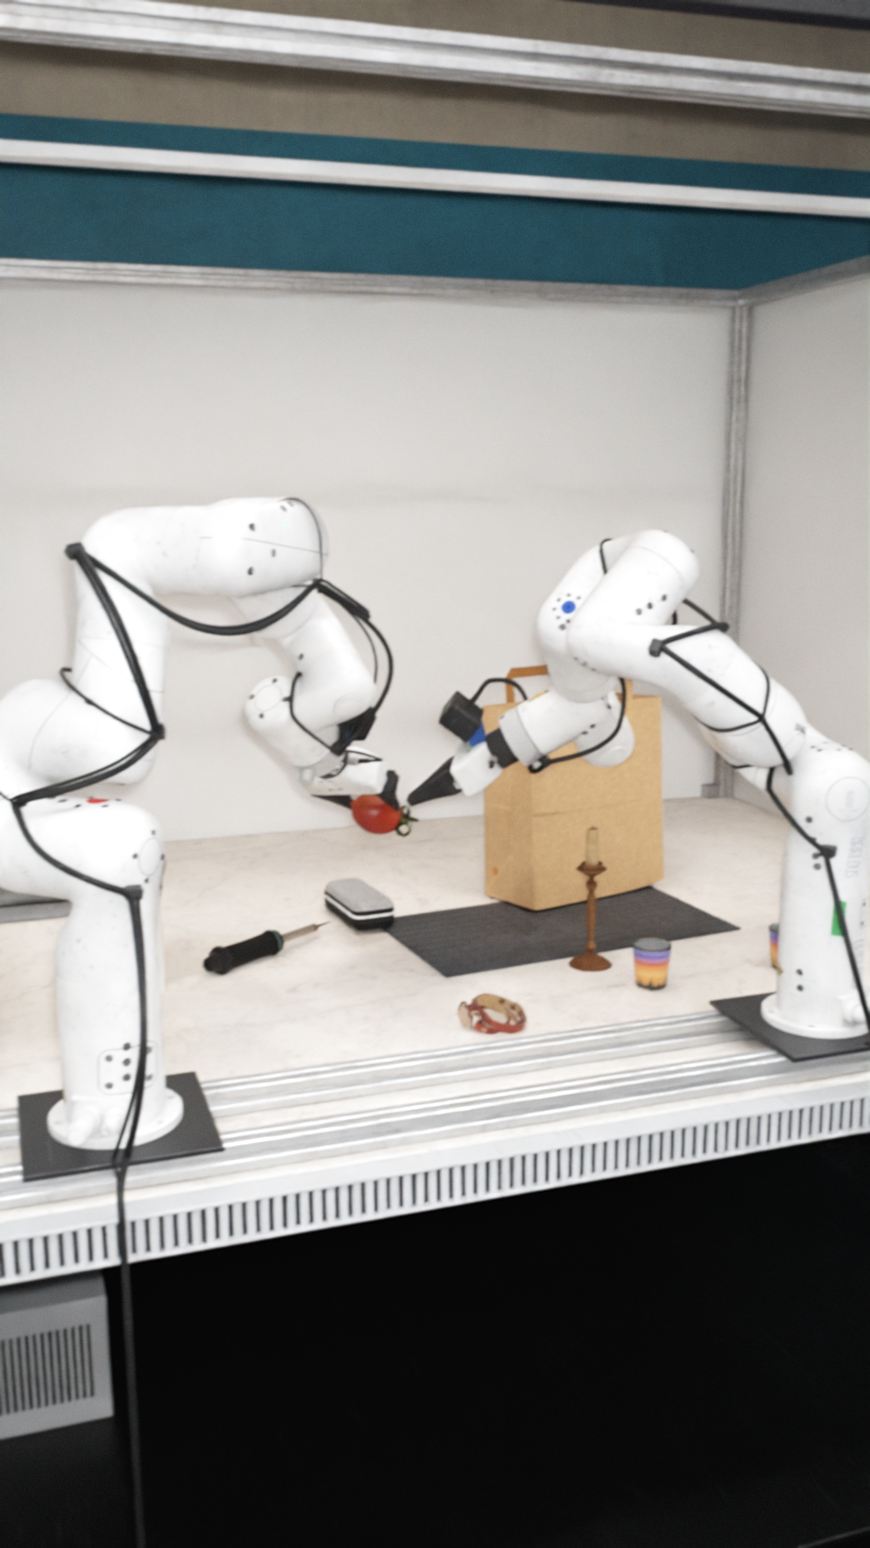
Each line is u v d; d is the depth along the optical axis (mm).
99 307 2312
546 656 1626
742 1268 2235
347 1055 1557
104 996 1246
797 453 2542
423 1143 1345
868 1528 1675
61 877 1232
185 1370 1985
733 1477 1762
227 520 1257
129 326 2332
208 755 2513
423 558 2573
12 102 2408
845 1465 1782
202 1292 2179
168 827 2515
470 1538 1663
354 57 1124
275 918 2060
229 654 2491
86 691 1236
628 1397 1919
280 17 1100
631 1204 2437
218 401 2402
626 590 1463
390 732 2617
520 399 2575
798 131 2833
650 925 2000
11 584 2350
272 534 1300
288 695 1603
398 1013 1681
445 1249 2297
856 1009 1496
